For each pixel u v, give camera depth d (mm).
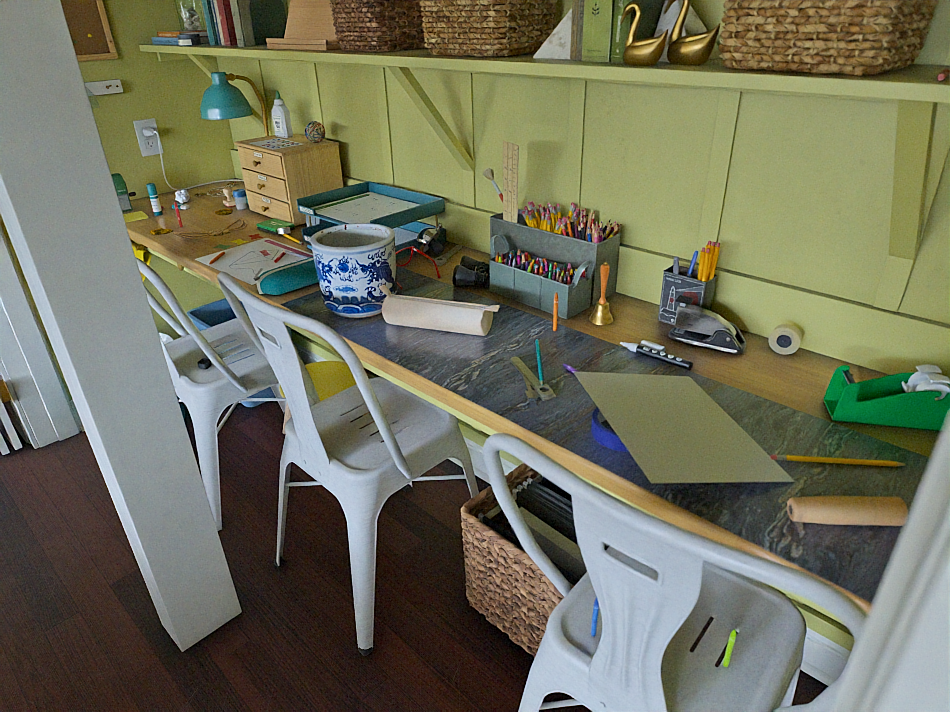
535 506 1529
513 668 1441
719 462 851
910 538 278
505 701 1373
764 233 1149
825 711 730
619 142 1283
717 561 630
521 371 1100
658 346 1145
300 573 1698
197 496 1391
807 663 1413
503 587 1428
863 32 754
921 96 715
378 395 1632
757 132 1094
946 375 1012
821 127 1023
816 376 1073
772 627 1003
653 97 1199
